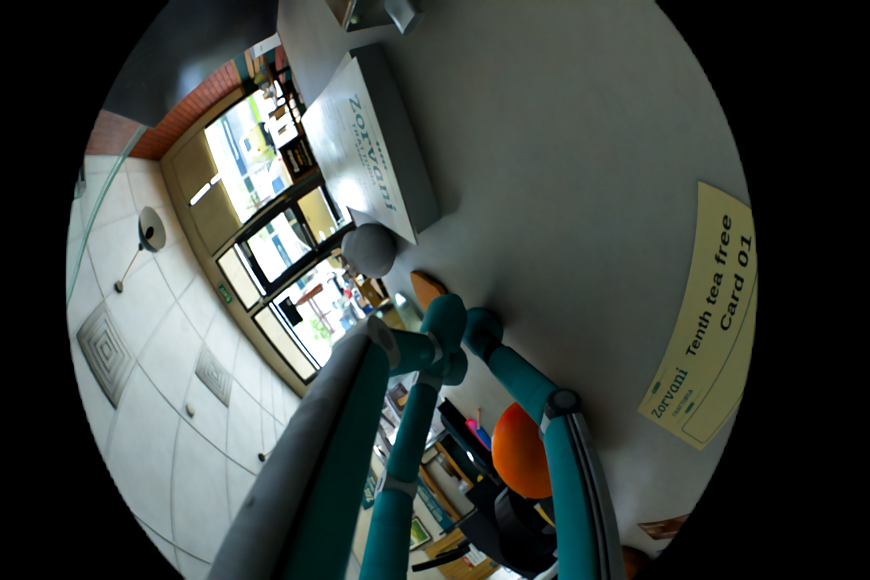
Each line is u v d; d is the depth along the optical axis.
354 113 0.109
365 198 0.173
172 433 0.805
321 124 0.170
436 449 2.758
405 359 0.073
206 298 2.511
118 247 0.701
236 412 1.970
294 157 2.736
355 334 0.059
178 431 0.891
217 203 2.565
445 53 0.063
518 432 0.095
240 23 0.082
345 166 0.174
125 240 0.833
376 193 0.148
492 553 0.323
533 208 0.075
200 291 2.395
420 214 0.128
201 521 0.488
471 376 0.246
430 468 2.577
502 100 0.060
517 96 0.054
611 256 0.053
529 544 0.087
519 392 0.079
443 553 0.416
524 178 0.072
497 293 0.125
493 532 0.374
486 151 0.080
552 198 0.066
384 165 0.116
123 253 0.788
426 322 0.123
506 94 0.057
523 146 0.064
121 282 0.686
